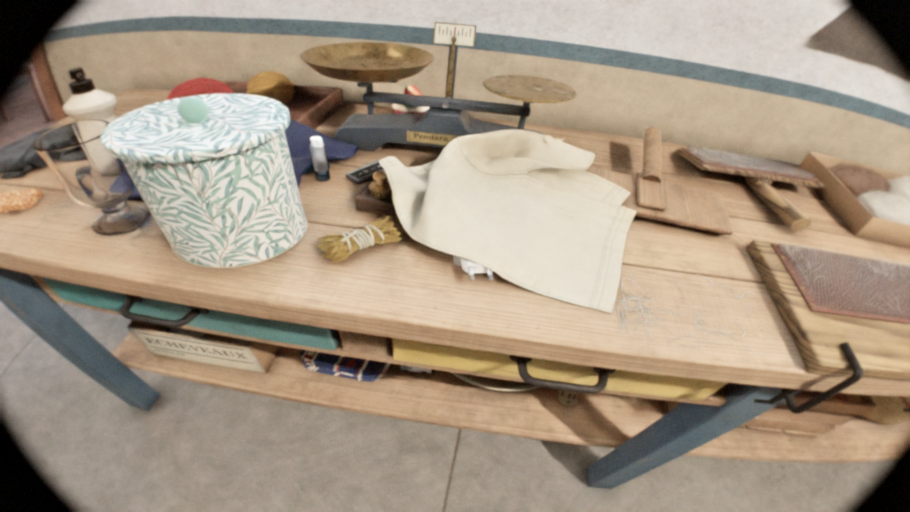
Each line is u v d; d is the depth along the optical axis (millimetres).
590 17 644
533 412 898
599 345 381
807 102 687
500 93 538
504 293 425
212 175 337
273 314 409
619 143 753
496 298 418
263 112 377
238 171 348
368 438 1004
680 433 620
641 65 693
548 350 391
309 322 411
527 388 830
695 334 400
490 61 727
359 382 923
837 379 371
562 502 913
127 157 306
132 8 699
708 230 524
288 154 406
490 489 928
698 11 607
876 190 605
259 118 366
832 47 601
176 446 931
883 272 459
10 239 425
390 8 673
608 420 894
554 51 698
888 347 373
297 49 749
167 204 353
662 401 940
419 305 403
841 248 546
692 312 424
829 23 570
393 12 678
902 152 716
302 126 621
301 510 853
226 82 770
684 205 555
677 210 543
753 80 678
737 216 587
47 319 676
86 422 940
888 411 826
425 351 510
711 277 471
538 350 393
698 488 949
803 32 595
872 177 641
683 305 431
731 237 540
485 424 868
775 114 718
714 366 377
